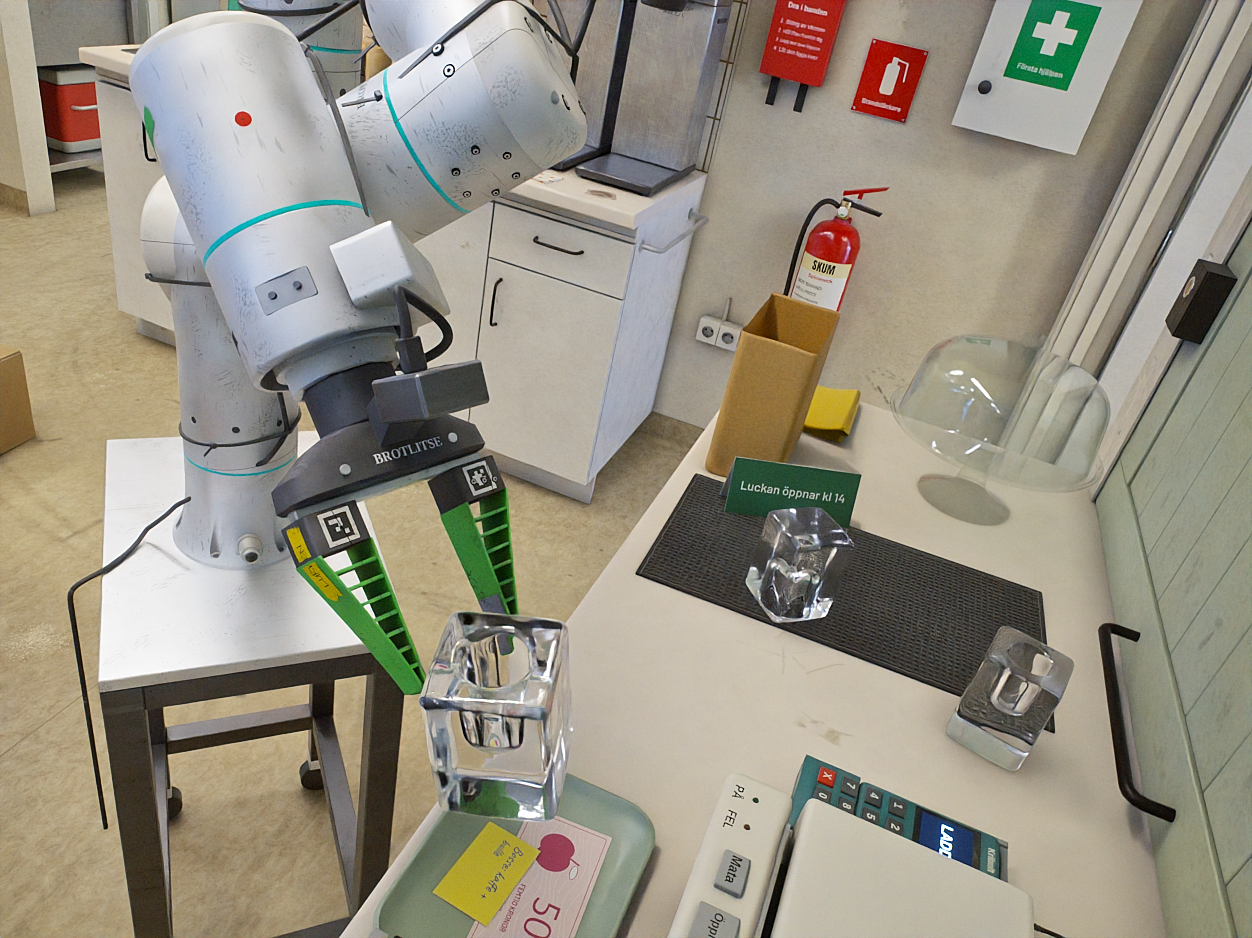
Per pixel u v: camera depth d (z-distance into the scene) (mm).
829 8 2348
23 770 1655
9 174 3724
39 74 3883
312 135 501
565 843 682
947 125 2410
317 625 1014
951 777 818
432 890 632
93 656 1904
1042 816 799
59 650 1901
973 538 1181
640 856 676
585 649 871
